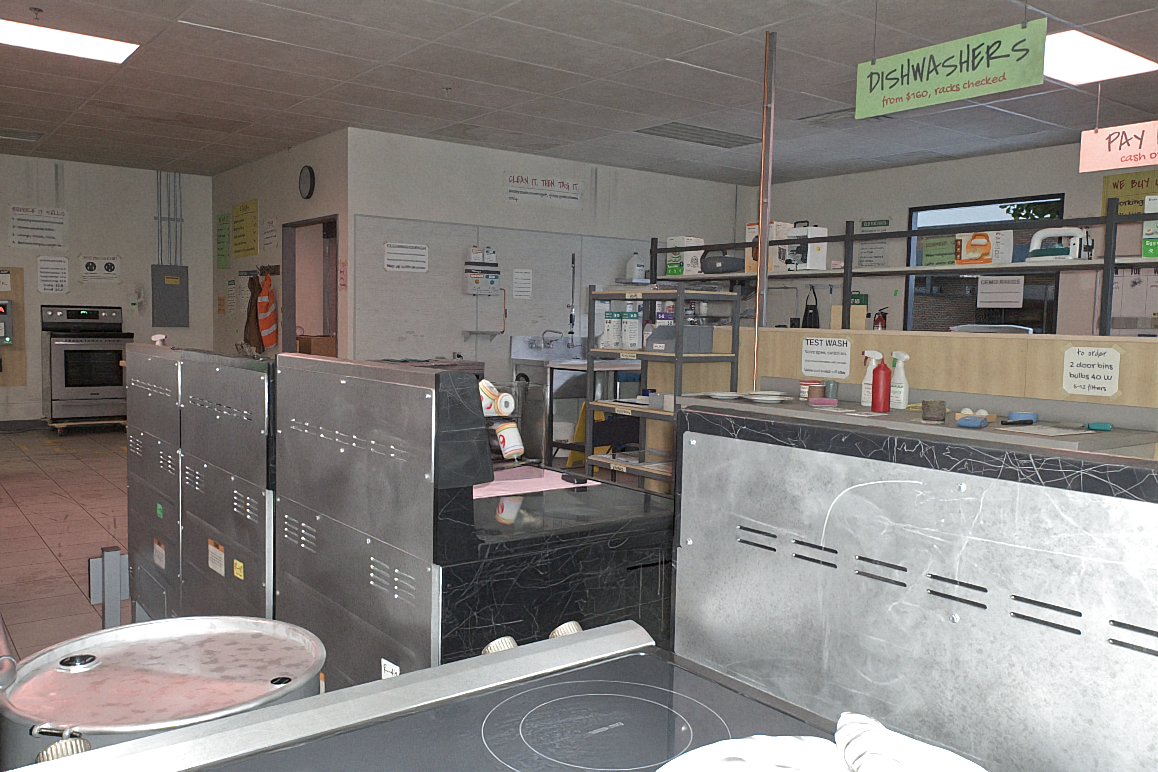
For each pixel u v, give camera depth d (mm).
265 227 9505
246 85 6496
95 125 8068
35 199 9885
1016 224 4063
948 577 863
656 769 798
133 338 10541
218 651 1599
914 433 908
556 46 5388
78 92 6854
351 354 7978
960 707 858
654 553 1829
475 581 1582
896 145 8139
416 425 1575
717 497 1092
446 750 824
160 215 10567
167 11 4940
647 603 1827
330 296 11805
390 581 1669
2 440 9107
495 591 1608
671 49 5405
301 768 787
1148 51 5290
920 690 890
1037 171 8156
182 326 10750
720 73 5888
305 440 1973
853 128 7469
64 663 1521
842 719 864
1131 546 739
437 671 962
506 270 8847
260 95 6788
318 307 11798
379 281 8080
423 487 1563
